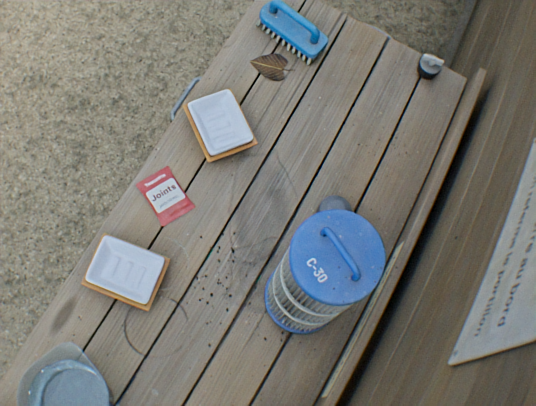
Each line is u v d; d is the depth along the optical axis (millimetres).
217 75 1290
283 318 1075
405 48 1327
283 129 1379
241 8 2334
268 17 1297
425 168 1214
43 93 2177
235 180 1198
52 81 2197
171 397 1034
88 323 1084
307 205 1180
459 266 805
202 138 1180
